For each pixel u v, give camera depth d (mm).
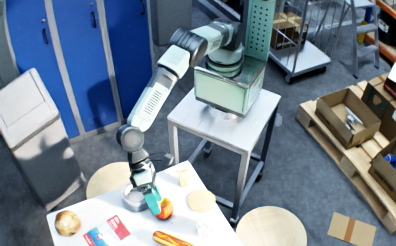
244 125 1508
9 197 1968
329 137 2230
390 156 1989
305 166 2227
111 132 2416
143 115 931
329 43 3364
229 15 3303
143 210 1149
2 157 2209
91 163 2214
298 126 2489
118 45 1985
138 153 937
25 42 1628
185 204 1176
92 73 2022
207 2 3597
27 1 1463
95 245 1044
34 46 1680
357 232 1853
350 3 2672
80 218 1116
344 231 1866
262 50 1412
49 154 1720
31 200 1974
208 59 1389
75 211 1135
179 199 1189
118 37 1947
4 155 2224
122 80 2178
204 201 1178
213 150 2317
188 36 977
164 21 3027
